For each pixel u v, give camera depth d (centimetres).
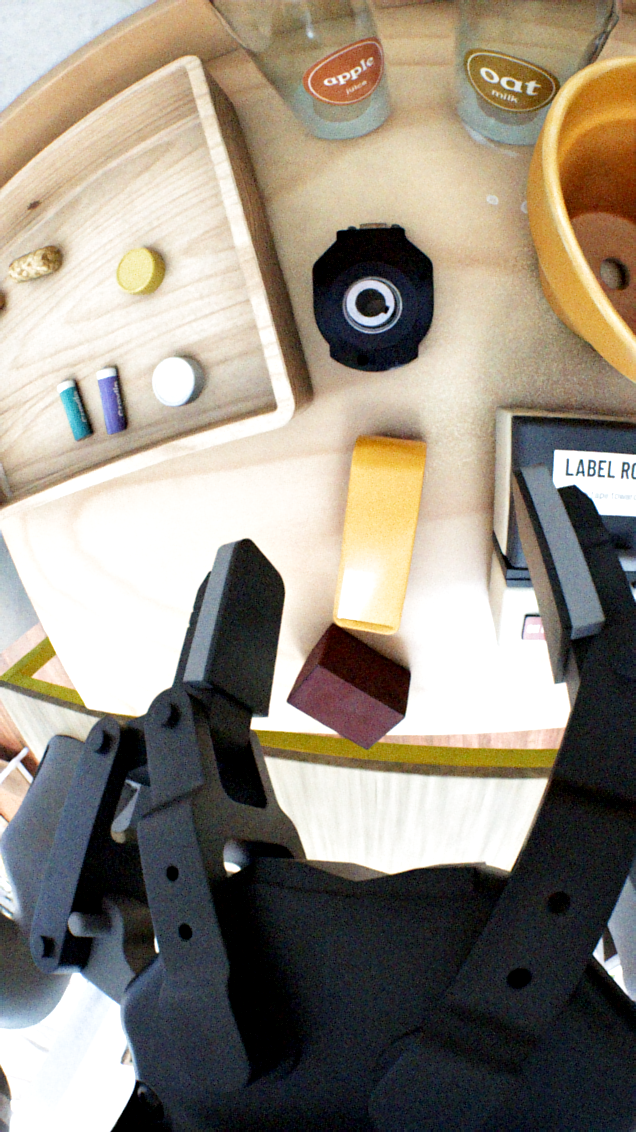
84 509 33.7
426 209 17.9
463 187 16.7
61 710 50.7
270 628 10.0
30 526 36.7
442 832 41.4
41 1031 338.8
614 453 15.9
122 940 5.5
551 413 18.1
